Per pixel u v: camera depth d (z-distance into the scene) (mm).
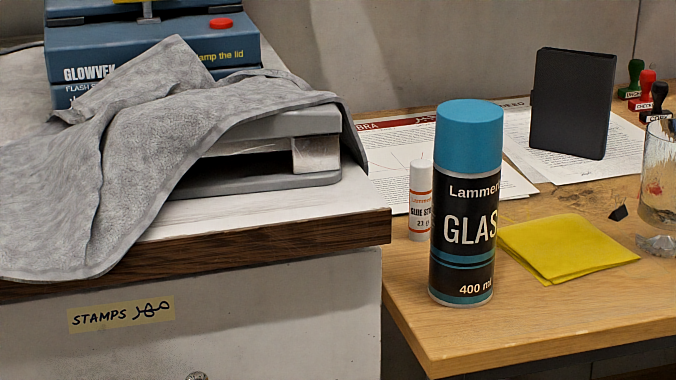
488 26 1424
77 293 746
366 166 847
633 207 1119
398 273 987
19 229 734
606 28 1482
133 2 952
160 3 973
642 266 995
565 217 1072
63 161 779
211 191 789
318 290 806
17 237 722
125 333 772
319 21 1348
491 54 1446
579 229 1052
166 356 792
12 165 838
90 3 959
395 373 1658
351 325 831
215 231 737
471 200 873
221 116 754
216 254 743
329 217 758
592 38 1482
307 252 765
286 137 797
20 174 822
